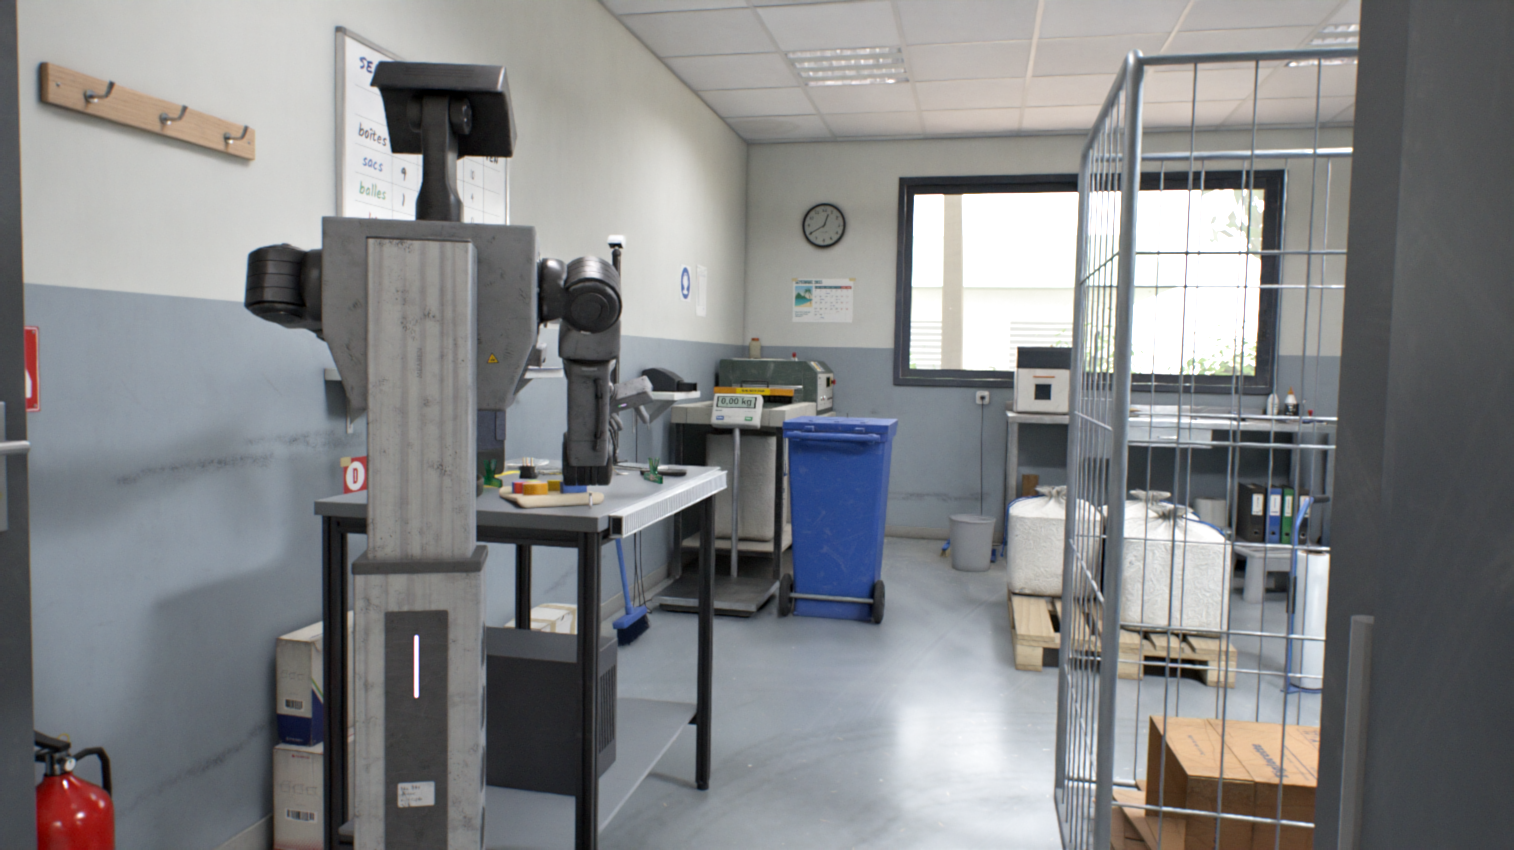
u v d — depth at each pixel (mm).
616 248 2645
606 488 2182
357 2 2541
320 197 2426
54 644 1761
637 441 4754
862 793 2679
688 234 5462
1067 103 5523
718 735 3071
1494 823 243
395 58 2678
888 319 6584
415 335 1268
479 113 1487
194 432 2060
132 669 1927
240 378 2183
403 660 1274
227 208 2129
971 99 5484
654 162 4860
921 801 2638
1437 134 287
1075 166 6269
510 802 2083
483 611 1352
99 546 1845
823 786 2718
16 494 1484
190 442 2050
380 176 2639
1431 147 290
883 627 4370
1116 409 1528
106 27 1823
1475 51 266
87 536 1819
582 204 4008
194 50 2026
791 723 3186
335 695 1939
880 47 4608
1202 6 4009
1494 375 250
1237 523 5858
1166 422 5560
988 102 5538
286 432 2334
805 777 2774
